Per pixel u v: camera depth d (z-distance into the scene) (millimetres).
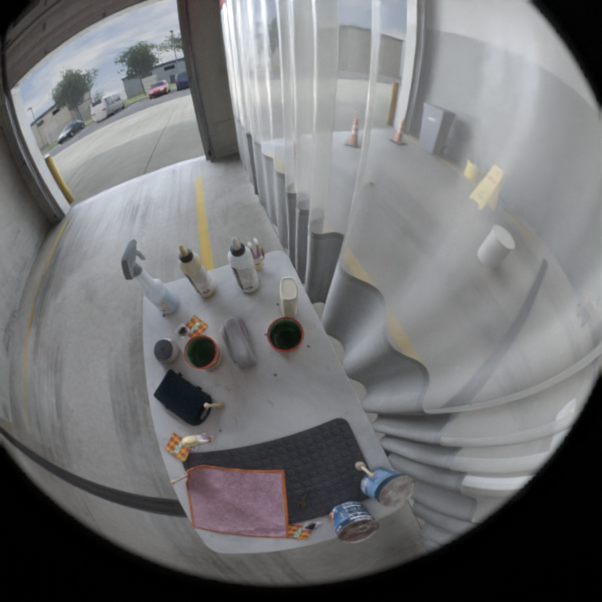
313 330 558
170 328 566
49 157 1985
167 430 355
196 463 298
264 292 648
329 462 305
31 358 843
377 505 183
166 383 430
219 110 2504
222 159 2942
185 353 457
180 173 2766
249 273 576
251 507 213
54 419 549
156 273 1604
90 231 2058
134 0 876
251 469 299
